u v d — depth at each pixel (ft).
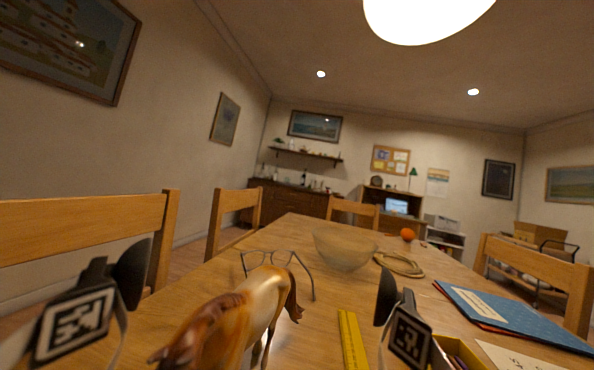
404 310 0.344
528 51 5.298
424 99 8.800
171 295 1.018
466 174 10.057
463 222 9.809
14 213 0.787
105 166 4.062
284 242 2.152
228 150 8.395
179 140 5.784
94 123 3.758
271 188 9.582
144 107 4.624
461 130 10.338
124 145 4.345
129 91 4.251
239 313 0.475
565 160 7.988
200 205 7.237
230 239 7.982
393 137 10.689
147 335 0.774
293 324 0.980
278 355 0.796
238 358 0.456
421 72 7.002
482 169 10.000
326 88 9.529
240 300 0.491
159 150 5.205
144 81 4.519
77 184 3.671
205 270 1.309
